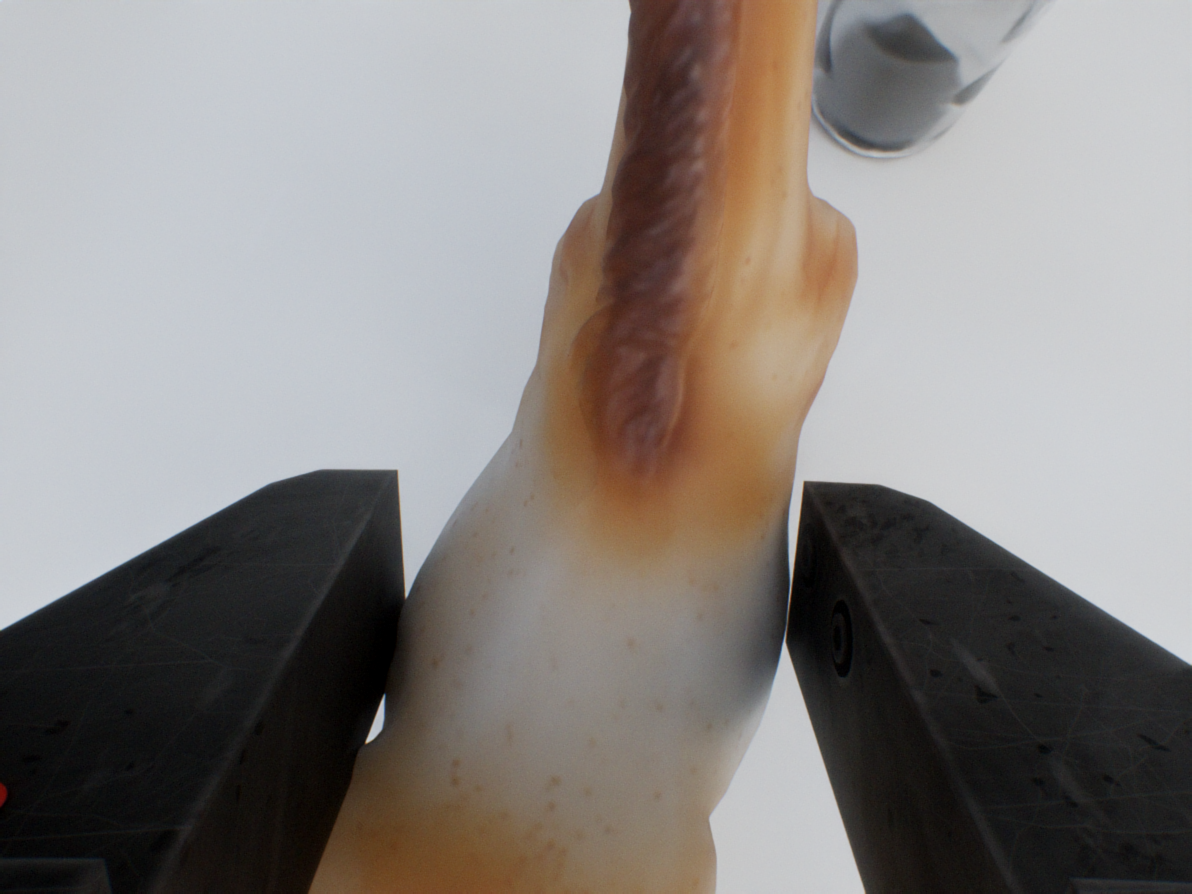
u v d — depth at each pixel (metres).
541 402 0.106
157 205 0.231
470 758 0.097
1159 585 0.219
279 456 0.226
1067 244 0.225
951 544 0.103
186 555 0.095
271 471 0.225
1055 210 0.225
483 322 0.227
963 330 0.224
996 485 0.221
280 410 0.226
